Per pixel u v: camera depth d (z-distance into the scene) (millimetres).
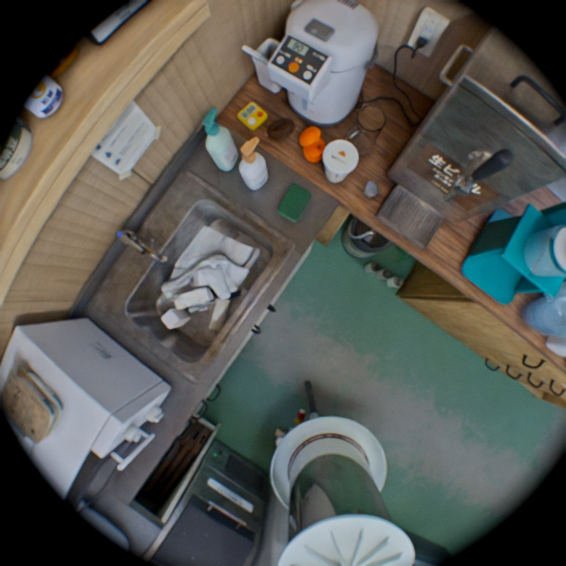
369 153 841
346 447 1139
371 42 572
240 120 848
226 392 1685
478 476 1650
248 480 1448
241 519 1159
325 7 556
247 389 1686
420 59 752
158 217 829
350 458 1054
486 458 1656
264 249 987
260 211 832
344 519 693
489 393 1681
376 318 1708
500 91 390
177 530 982
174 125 717
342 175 765
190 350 891
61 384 539
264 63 726
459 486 1647
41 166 308
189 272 914
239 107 850
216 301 977
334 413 1678
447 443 1664
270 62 579
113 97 308
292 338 1702
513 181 516
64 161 303
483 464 1654
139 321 843
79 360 614
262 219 831
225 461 1482
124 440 634
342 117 811
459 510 1636
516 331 826
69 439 532
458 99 441
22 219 293
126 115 557
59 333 644
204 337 971
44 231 548
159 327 893
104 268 794
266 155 841
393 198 823
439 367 1691
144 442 688
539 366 931
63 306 743
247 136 845
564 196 833
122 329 811
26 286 578
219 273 914
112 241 785
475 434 1666
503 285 802
